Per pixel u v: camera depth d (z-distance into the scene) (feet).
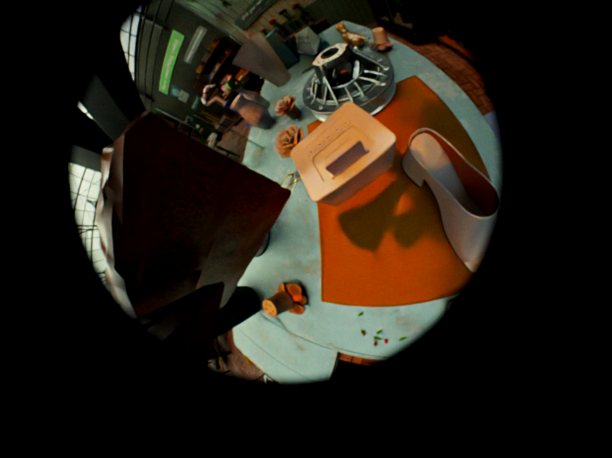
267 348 0.475
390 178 0.605
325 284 0.598
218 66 7.372
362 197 0.689
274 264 0.908
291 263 0.819
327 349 0.296
